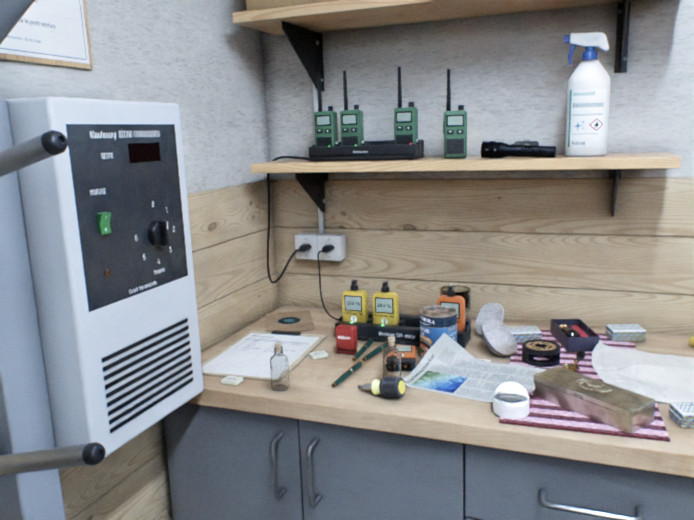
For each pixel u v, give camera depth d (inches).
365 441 49.27
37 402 40.08
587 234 63.53
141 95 53.25
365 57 68.12
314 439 50.58
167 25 56.11
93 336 40.13
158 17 54.93
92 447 31.55
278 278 70.47
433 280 70.32
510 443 43.92
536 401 47.79
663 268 61.49
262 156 73.20
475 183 66.41
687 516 41.53
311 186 69.39
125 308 42.80
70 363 39.73
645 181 60.52
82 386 39.78
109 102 40.67
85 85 47.38
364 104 69.21
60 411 40.92
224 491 55.51
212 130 63.37
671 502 41.72
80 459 31.56
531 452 43.50
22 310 38.73
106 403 41.48
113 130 41.04
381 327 62.47
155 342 45.79
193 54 59.89
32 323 39.46
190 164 60.12
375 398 49.67
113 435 42.23
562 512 44.59
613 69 59.73
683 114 58.39
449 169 58.58
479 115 65.01
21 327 38.71
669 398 47.73
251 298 71.83
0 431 38.65
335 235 72.11
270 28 65.58
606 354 56.83
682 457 39.94
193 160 60.55
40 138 28.42
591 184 62.31
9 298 37.82
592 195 62.48
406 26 65.89
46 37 43.48
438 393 50.22
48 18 43.58
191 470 56.41
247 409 51.58
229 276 67.23
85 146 38.83
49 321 39.66
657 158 52.16
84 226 39.01
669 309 62.04
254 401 51.17
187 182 59.79
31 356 39.50
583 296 64.74
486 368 55.03
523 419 44.91
